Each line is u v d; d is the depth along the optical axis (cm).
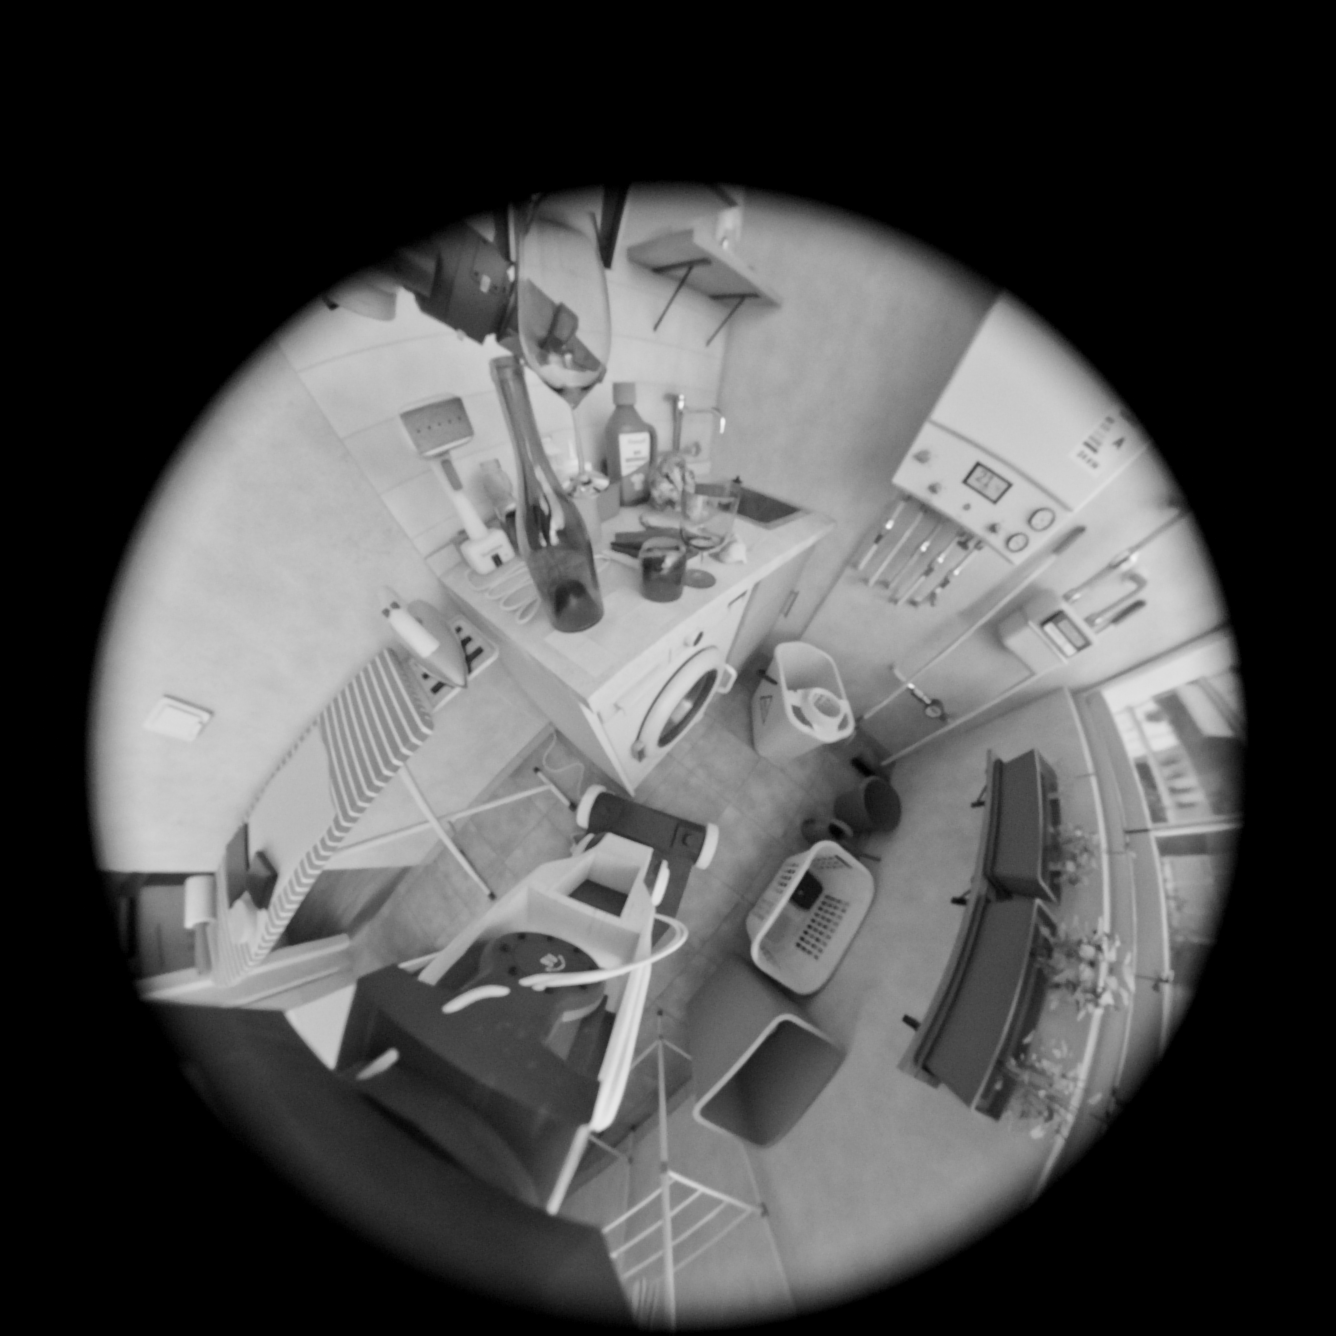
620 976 85.4
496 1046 6.3
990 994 20.3
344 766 25.4
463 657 35.3
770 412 44.6
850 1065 36.5
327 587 23.4
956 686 70.8
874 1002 46.3
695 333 26.0
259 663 18.7
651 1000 82.0
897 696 96.2
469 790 96.0
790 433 47.3
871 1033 39.7
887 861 82.8
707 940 92.7
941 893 52.2
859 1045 39.4
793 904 96.5
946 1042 20.8
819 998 62.5
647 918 23.7
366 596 30.3
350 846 37.0
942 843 62.7
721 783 118.2
